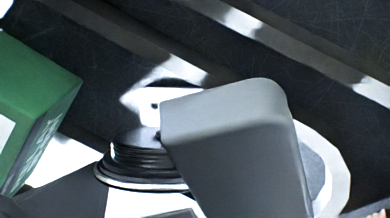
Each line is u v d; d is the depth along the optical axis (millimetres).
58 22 200
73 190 166
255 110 65
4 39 200
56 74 200
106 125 227
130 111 219
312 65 175
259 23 170
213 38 188
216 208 81
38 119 164
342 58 174
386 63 178
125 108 219
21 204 135
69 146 228
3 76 173
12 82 173
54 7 185
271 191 77
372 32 173
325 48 174
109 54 203
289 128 65
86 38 201
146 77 206
